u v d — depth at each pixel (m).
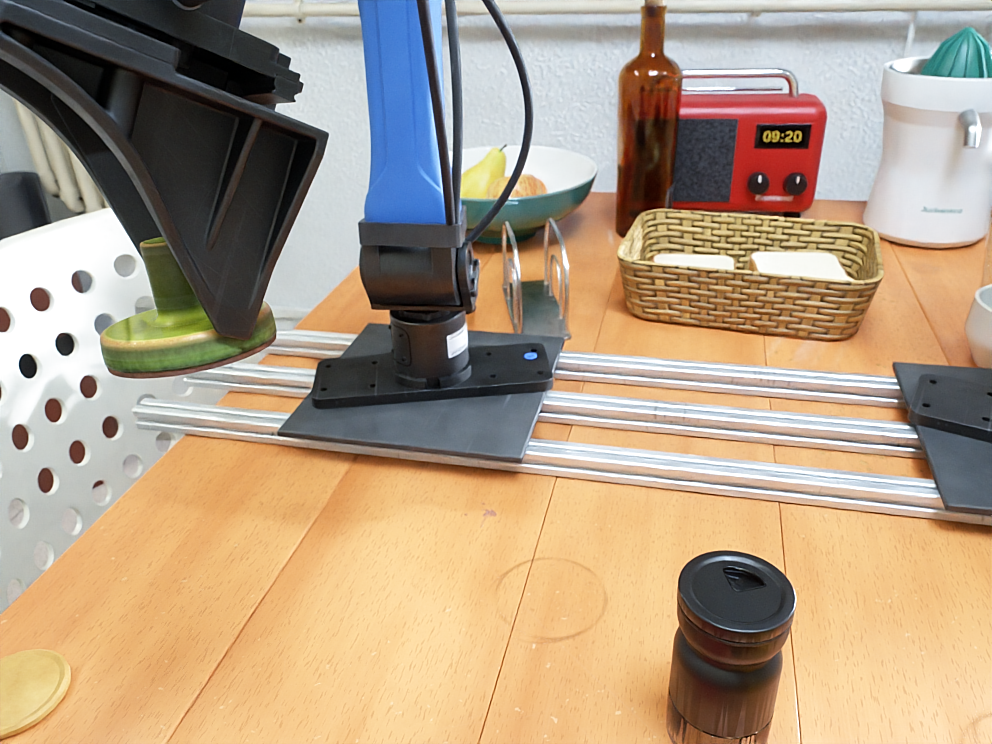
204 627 0.492
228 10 0.278
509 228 0.823
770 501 0.575
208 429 0.671
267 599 0.510
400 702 0.439
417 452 0.630
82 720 0.437
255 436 0.661
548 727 0.422
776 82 1.298
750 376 0.690
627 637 0.472
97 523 0.583
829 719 0.420
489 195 1.005
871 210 1.012
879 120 1.289
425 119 0.552
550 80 1.381
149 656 0.474
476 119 1.444
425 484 0.608
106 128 0.238
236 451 0.656
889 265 0.937
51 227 0.817
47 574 0.538
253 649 0.475
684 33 1.295
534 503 0.583
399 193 0.572
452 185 0.553
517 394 0.665
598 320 0.841
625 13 1.256
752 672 0.365
